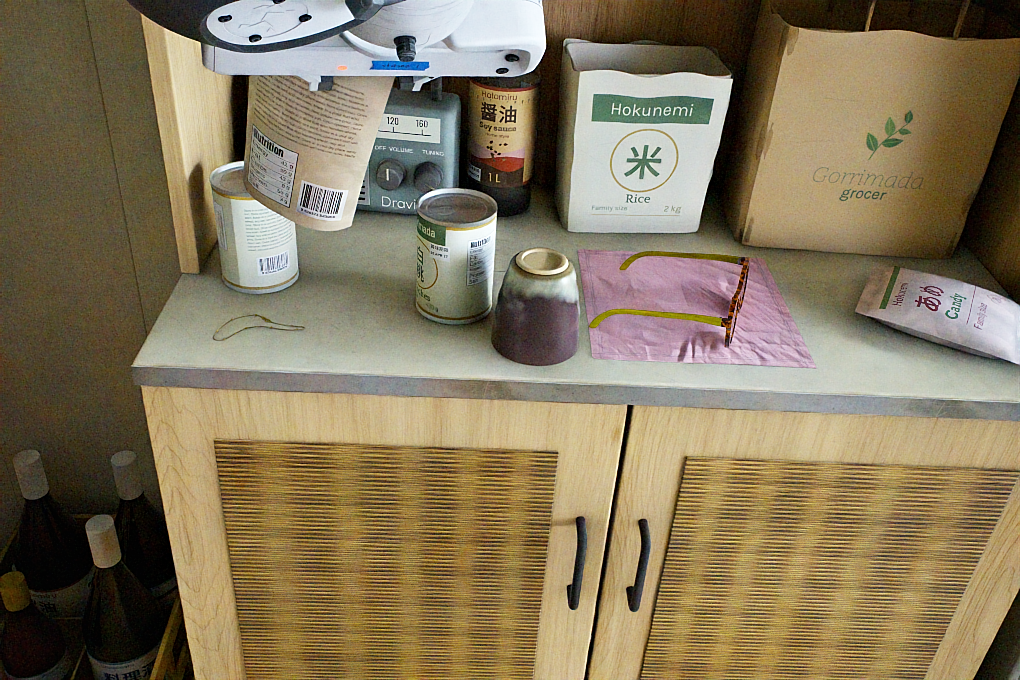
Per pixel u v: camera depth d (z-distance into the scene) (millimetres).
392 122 1038
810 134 1022
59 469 1475
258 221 908
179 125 889
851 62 978
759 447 918
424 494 941
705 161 1064
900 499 954
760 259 1075
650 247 1085
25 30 1107
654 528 976
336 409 885
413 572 1002
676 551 991
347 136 664
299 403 880
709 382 872
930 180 1046
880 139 1022
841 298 1015
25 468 1334
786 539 983
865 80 988
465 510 954
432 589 1017
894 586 1024
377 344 890
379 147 1056
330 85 619
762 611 1044
